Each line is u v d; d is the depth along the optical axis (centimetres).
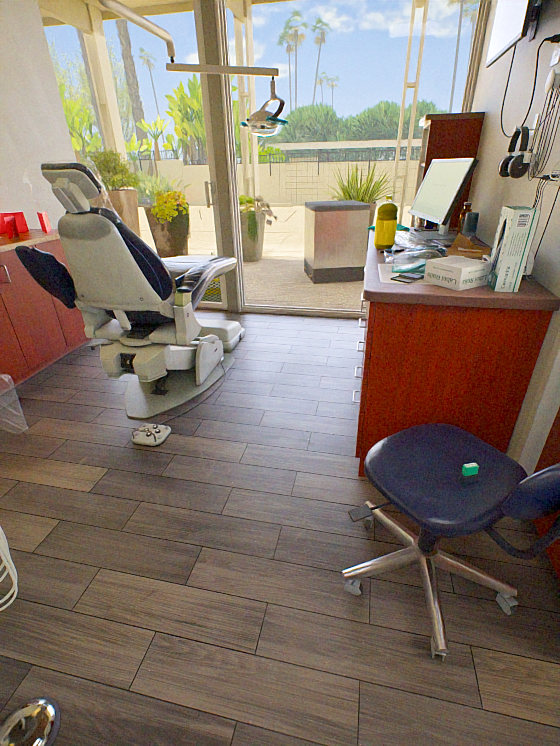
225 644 112.4
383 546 140.3
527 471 140.2
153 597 125.1
